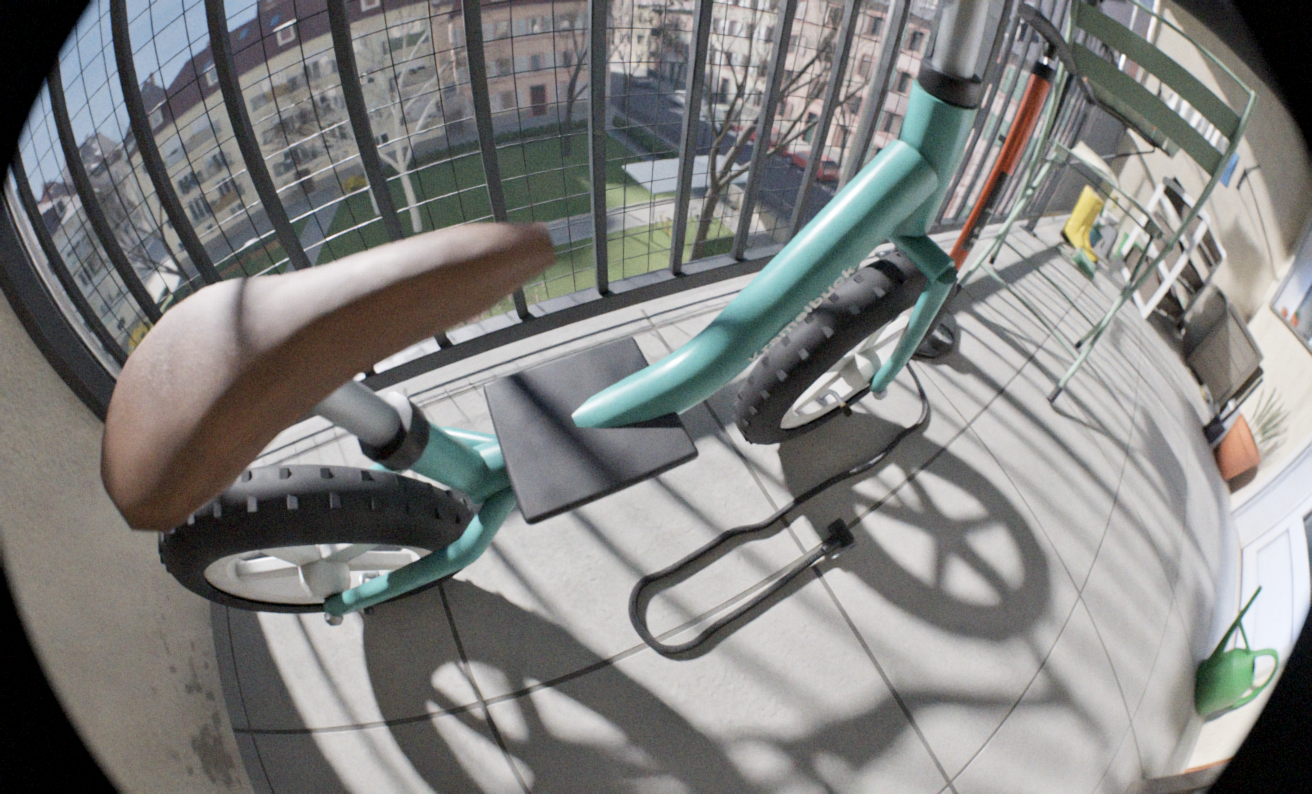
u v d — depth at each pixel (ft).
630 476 0.719
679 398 0.789
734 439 1.667
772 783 0.812
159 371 0.191
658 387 0.782
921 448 1.679
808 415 1.527
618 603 1.226
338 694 0.812
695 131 1.210
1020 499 1.492
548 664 1.066
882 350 1.513
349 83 0.591
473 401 1.691
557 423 0.762
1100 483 1.524
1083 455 1.666
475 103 0.827
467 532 0.703
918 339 0.909
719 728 0.957
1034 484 1.546
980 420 1.806
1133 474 1.549
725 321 0.748
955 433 1.743
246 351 0.240
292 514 0.466
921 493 1.529
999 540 1.361
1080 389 2.059
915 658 1.073
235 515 0.387
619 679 1.057
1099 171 1.269
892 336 1.309
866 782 0.768
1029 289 2.886
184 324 0.233
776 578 1.307
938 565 1.313
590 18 0.775
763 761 0.871
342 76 0.565
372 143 0.753
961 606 1.186
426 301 0.327
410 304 0.320
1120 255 3.795
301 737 0.623
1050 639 0.995
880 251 2.732
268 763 0.454
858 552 1.366
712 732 0.948
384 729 0.783
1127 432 1.809
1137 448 1.705
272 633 0.864
